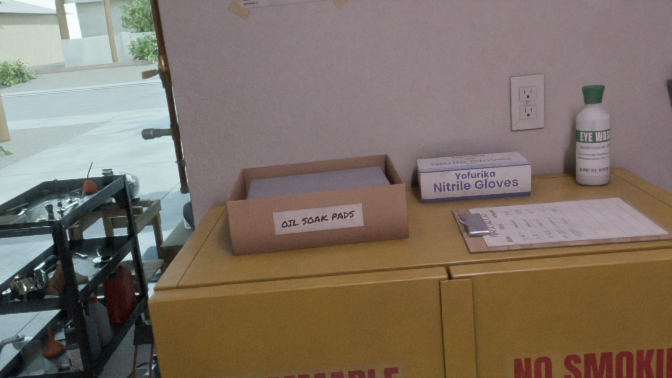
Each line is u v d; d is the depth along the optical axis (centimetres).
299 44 133.6
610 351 95.1
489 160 128.9
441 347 95.5
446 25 132.2
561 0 130.7
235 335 95.5
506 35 132.5
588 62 133.7
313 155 139.5
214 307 94.4
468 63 134.1
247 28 133.0
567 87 135.0
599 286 92.6
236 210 106.1
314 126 137.9
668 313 93.5
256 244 107.7
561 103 135.9
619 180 129.5
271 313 94.6
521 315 94.0
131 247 322.0
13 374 279.2
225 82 135.9
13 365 283.0
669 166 138.9
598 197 120.1
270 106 137.0
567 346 95.1
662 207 111.3
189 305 94.4
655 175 139.5
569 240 98.9
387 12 131.7
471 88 135.4
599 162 125.6
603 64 133.7
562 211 112.6
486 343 95.2
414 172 140.1
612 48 132.9
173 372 97.2
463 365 95.7
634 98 135.4
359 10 131.7
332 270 97.6
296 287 93.8
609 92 135.2
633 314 93.6
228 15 132.4
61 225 249.6
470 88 135.4
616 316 93.8
